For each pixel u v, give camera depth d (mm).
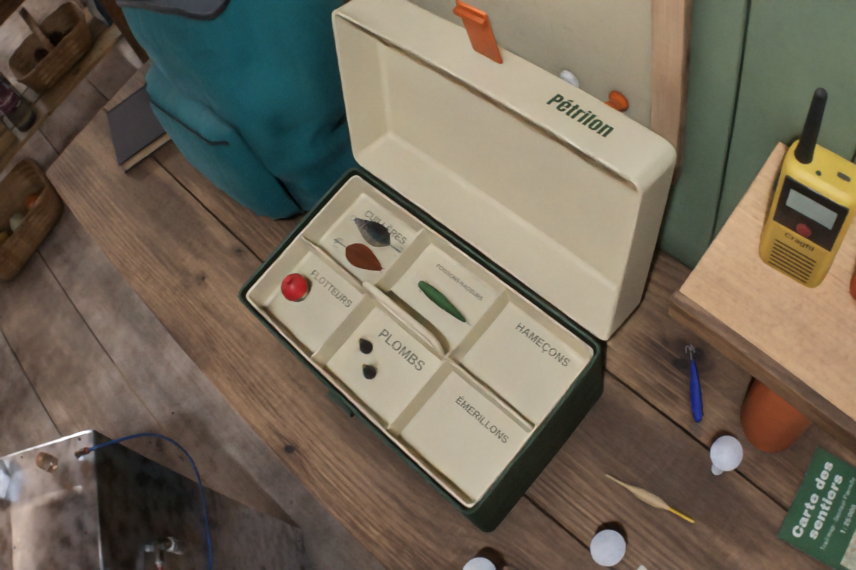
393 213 843
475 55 619
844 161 392
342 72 740
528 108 574
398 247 827
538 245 747
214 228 1007
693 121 614
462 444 715
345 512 793
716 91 558
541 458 721
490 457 703
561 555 721
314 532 1716
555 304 704
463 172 792
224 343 923
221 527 1313
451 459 711
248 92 745
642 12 537
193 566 1157
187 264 992
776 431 645
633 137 550
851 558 635
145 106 1127
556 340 737
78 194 1117
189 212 1032
